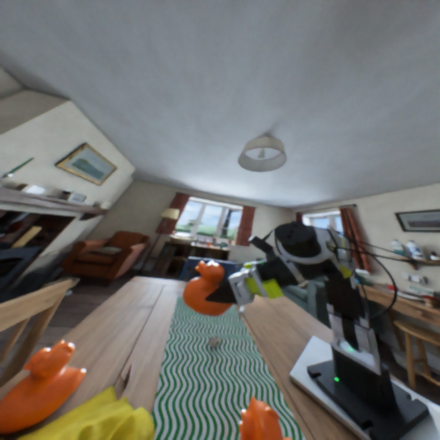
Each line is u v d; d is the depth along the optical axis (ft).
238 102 3.010
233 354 1.104
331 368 1.065
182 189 10.477
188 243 7.639
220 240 9.808
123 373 0.849
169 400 0.752
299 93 2.637
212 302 0.676
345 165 4.597
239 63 2.325
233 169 6.147
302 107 2.896
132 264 6.524
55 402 0.628
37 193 3.513
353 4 1.604
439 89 2.246
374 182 5.357
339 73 2.246
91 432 0.561
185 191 10.444
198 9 1.822
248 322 1.555
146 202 9.398
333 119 3.051
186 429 0.654
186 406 0.738
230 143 4.415
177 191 10.304
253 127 3.627
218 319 1.516
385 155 3.867
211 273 0.761
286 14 1.750
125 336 1.115
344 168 4.770
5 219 3.650
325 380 0.960
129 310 1.436
